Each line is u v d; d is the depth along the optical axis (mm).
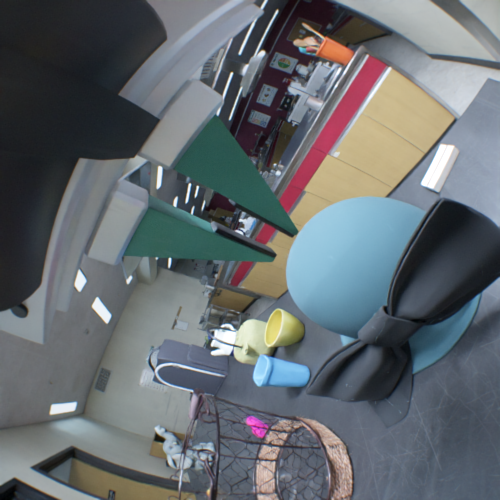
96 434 1980
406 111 1053
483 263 102
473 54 583
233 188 69
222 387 988
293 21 4819
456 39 560
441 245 120
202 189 9338
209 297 4945
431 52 1082
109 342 3948
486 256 100
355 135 1276
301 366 406
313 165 1516
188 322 4936
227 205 12654
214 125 54
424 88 874
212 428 840
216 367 999
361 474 154
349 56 876
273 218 83
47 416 1455
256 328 606
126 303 4629
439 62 1129
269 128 8741
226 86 5024
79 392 2627
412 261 134
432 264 129
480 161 188
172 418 3424
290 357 507
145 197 62
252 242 90
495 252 96
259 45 5346
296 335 478
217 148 58
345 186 1608
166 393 3739
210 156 59
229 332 899
